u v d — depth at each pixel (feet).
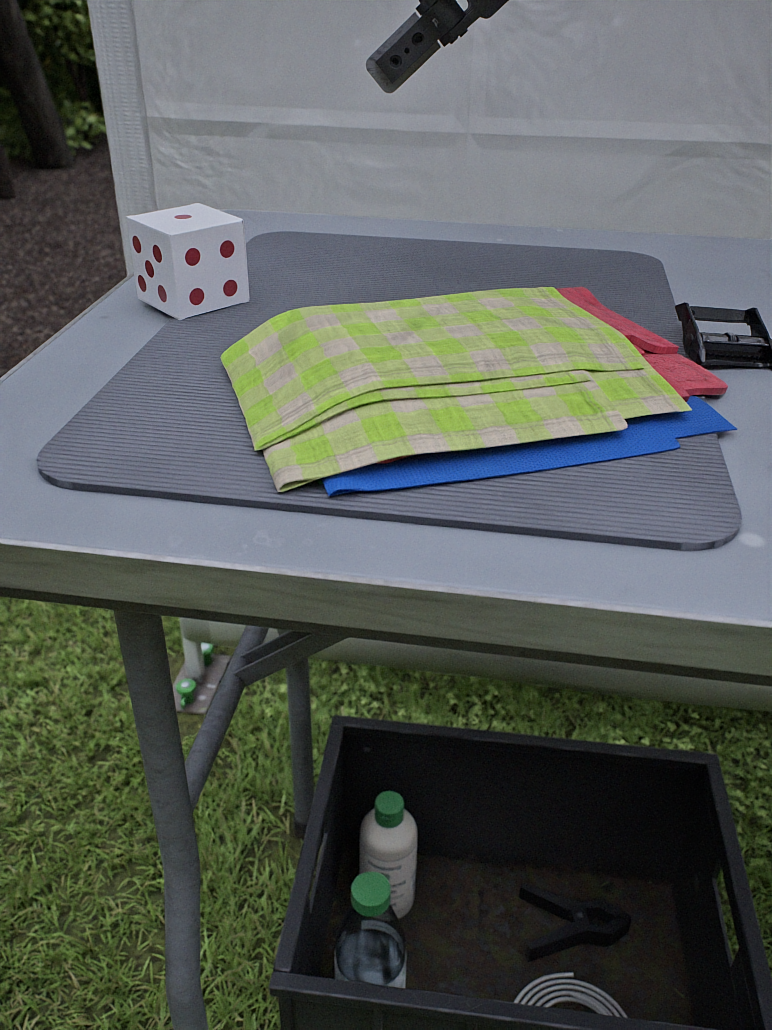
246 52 2.697
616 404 1.391
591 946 3.159
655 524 1.183
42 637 4.534
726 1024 2.598
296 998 2.349
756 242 2.316
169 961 2.102
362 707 4.075
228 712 2.230
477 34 2.574
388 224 2.416
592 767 3.082
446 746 3.117
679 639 1.063
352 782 3.280
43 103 12.488
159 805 1.891
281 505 1.219
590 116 2.641
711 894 2.843
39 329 7.986
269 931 3.236
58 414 1.456
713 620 1.042
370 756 3.193
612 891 3.341
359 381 1.342
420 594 1.090
